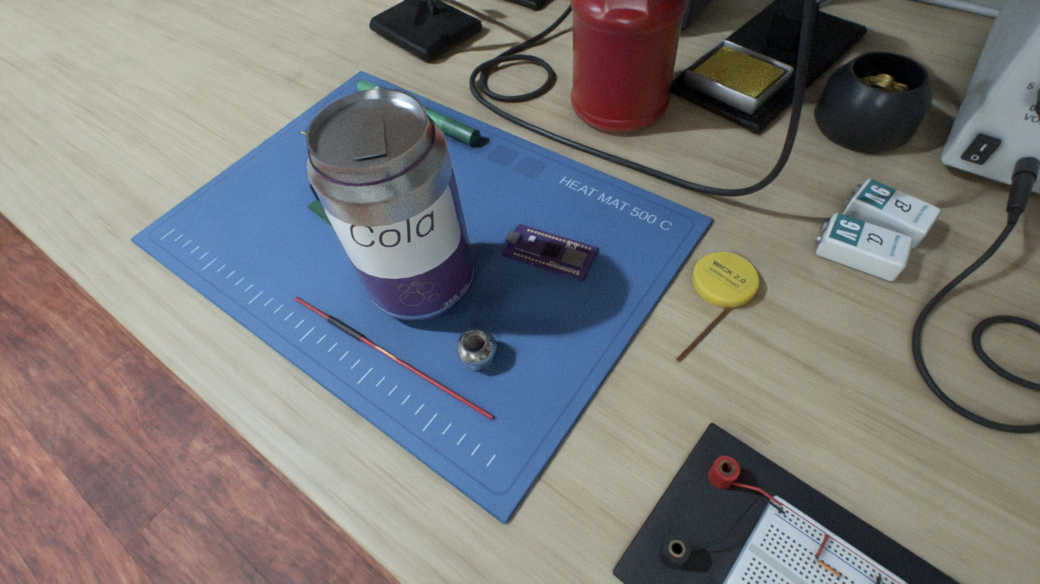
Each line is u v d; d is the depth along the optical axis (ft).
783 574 0.768
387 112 0.842
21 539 3.435
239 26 1.807
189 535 3.378
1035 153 1.080
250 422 0.997
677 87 1.425
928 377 0.945
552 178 1.288
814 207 1.195
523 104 1.469
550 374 1.000
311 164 0.804
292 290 1.151
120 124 1.543
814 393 0.955
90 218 1.333
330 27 1.763
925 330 1.009
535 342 1.040
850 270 1.095
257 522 3.394
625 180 1.281
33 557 3.368
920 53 1.476
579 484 0.894
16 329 4.380
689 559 0.812
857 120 1.219
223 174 1.377
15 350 4.264
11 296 4.581
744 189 1.144
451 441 0.940
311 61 1.659
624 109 1.302
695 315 1.060
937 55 1.466
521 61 1.583
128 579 3.258
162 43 1.779
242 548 3.313
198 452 3.682
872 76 1.275
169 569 3.274
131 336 4.263
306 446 0.964
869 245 1.058
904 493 0.853
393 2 1.827
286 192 1.323
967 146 1.141
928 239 1.125
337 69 1.625
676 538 0.787
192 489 3.541
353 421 0.984
